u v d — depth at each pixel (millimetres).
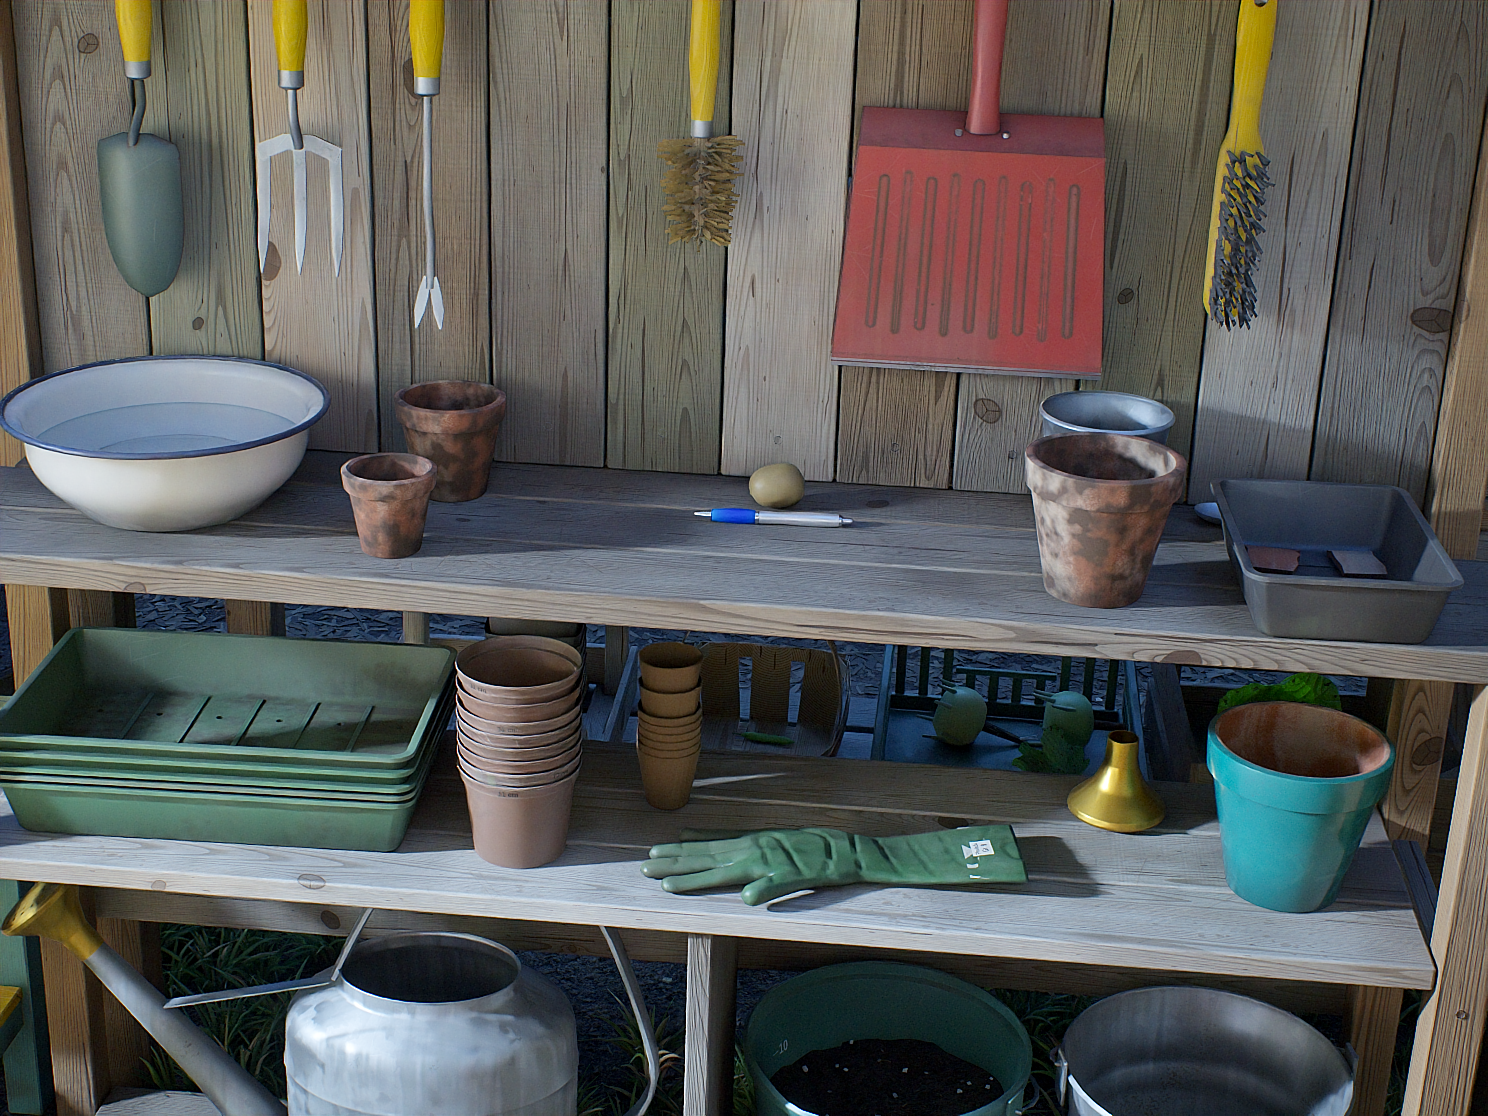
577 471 2072
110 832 1984
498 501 1992
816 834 1990
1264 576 1725
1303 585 1732
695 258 1995
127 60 1937
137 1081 2471
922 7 1896
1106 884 1976
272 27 1955
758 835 1991
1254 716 1992
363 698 2148
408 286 2030
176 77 1979
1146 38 1888
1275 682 3694
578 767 1954
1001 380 2011
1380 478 2011
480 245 2010
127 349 2078
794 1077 2188
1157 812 2063
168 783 1945
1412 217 1923
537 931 2288
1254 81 1855
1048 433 1930
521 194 1989
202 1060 2160
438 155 1983
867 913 1911
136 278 2000
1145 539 1782
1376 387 1981
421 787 1976
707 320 2016
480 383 2014
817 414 2039
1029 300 1937
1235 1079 2215
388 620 3808
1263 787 1871
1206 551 1935
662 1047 2598
